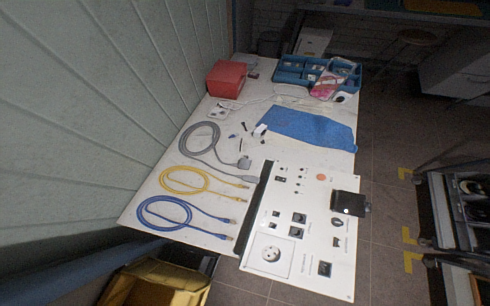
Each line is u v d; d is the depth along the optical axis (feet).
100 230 1.244
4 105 0.585
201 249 1.956
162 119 1.457
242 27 4.917
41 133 0.709
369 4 3.518
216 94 1.952
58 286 0.664
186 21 1.288
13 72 0.575
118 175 1.212
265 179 1.469
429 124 5.148
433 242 3.260
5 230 0.715
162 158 1.611
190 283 1.149
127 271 1.089
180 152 1.642
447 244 3.115
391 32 5.098
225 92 1.882
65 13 0.644
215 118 1.830
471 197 3.198
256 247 1.028
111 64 0.877
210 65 1.933
